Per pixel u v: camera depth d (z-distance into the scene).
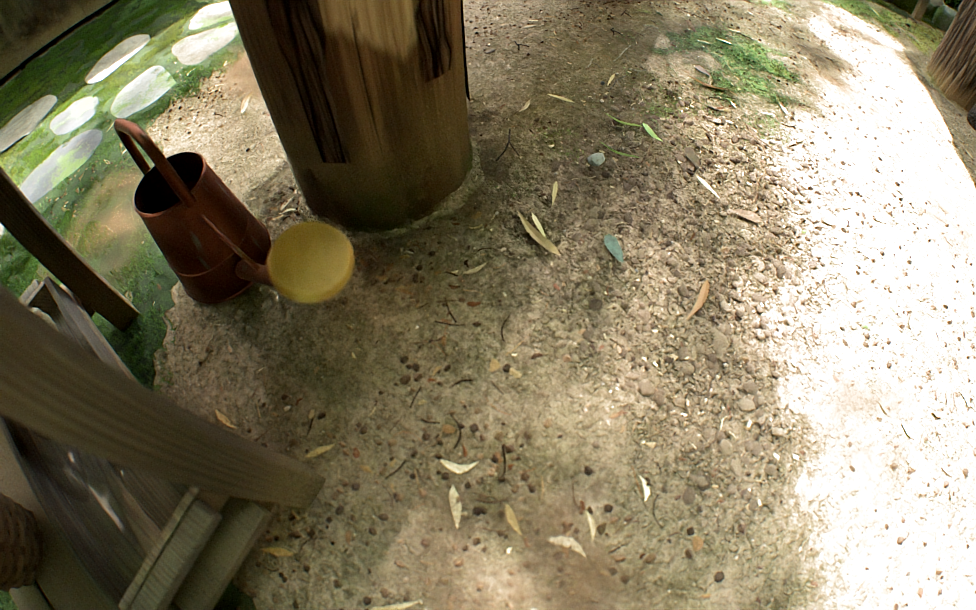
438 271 0.541
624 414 0.431
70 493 0.205
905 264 0.568
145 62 0.919
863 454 0.375
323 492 0.353
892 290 0.533
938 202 0.675
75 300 0.348
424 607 0.286
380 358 0.460
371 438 0.398
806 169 0.714
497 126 0.741
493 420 0.422
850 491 0.347
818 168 0.718
